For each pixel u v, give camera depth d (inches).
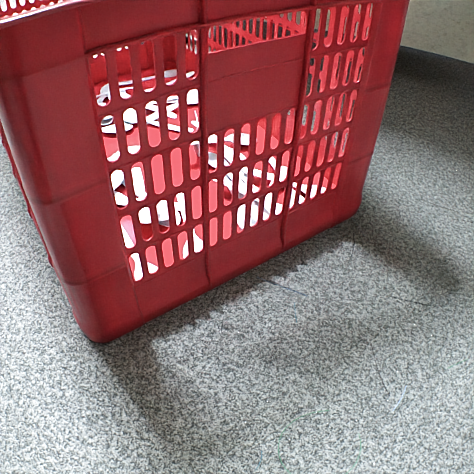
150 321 19.53
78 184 12.58
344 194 22.26
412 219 24.52
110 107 11.81
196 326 19.42
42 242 21.72
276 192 19.10
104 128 29.02
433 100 35.27
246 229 19.59
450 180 27.29
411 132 31.18
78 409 16.41
